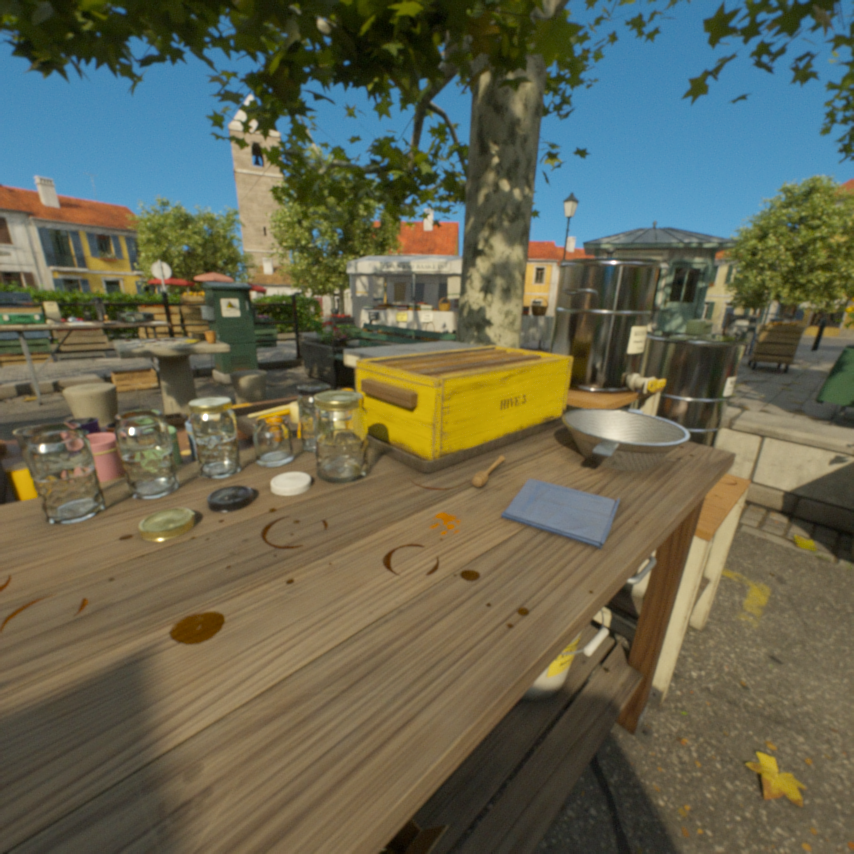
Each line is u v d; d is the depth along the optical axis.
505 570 0.498
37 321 4.053
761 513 2.397
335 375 4.728
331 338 5.122
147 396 4.456
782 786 1.040
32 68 2.229
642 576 0.604
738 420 2.466
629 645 1.450
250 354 5.247
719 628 1.538
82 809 0.260
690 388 1.749
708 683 1.316
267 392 4.781
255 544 0.533
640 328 1.250
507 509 0.618
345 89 2.213
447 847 0.739
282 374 5.797
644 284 1.199
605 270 1.185
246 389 3.583
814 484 2.261
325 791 0.273
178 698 0.332
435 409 0.755
